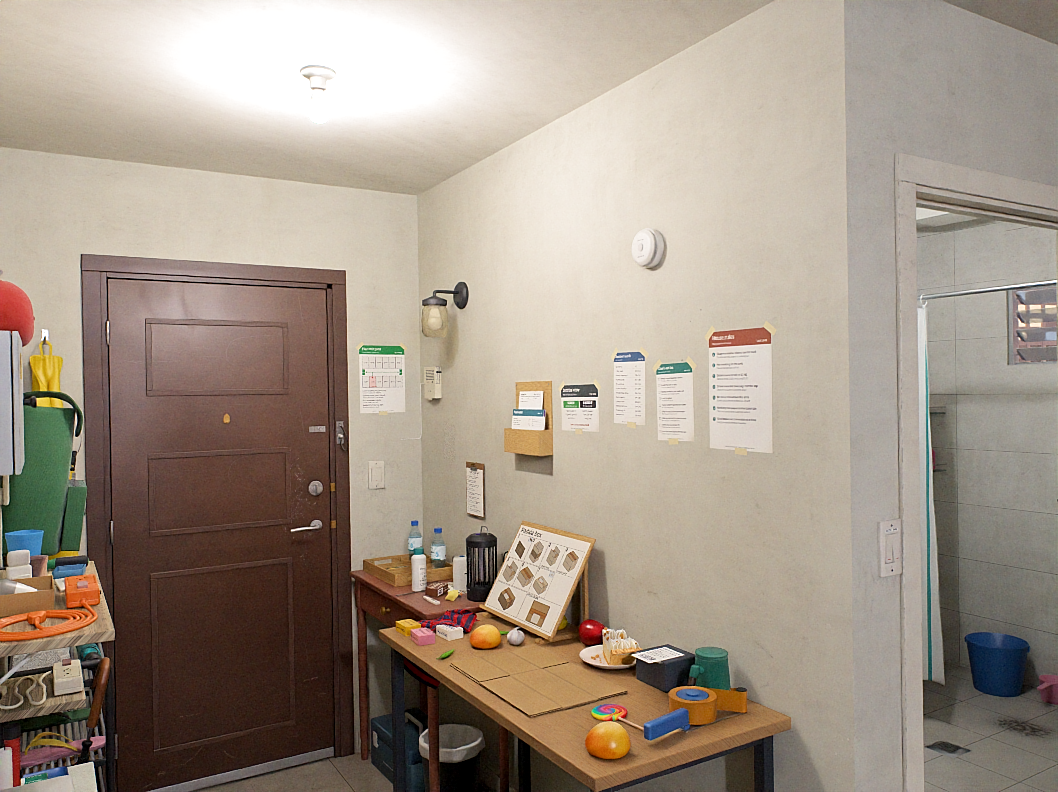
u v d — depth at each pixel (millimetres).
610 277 2458
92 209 3041
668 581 2252
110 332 3070
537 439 2729
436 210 3527
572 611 2667
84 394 3015
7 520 2132
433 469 3602
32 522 2151
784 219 1879
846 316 1739
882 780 1788
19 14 1900
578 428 2618
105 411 3059
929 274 4633
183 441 3199
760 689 1968
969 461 4451
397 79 2331
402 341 3667
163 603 3160
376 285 3605
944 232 4552
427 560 3523
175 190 3187
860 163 1757
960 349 4484
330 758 3498
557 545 2629
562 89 2430
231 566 3285
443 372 3495
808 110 1815
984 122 1995
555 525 2747
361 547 3567
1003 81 2038
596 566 2546
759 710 1915
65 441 2219
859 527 1752
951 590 4553
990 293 4337
